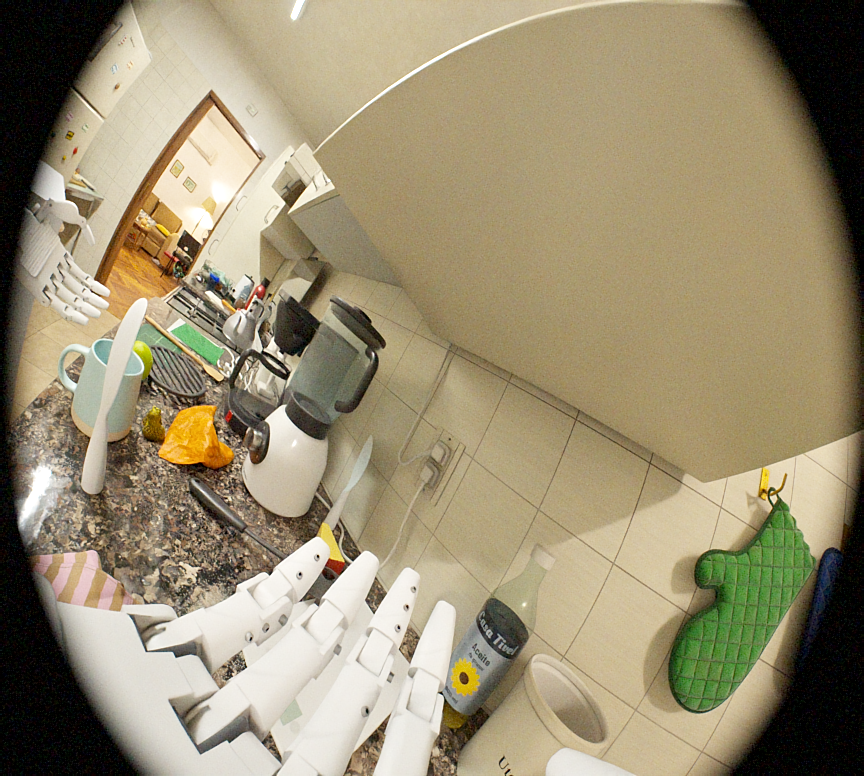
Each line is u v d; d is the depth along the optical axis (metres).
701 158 0.051
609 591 0.249
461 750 0.168
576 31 0.051
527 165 0.122
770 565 0.104
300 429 0.388
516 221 0.165
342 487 0.559
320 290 1.079
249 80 1.271
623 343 0.177
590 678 0.208
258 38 0.980
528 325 0.270
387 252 0.354
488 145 0.127
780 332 0.054
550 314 0.226
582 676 0.215
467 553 0.374
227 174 3.590
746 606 0.109
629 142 0.072
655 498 0.261
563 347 0.253
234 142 3.210
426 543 0.414
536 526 0.340
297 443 0.374
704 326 0.101
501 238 0.190
